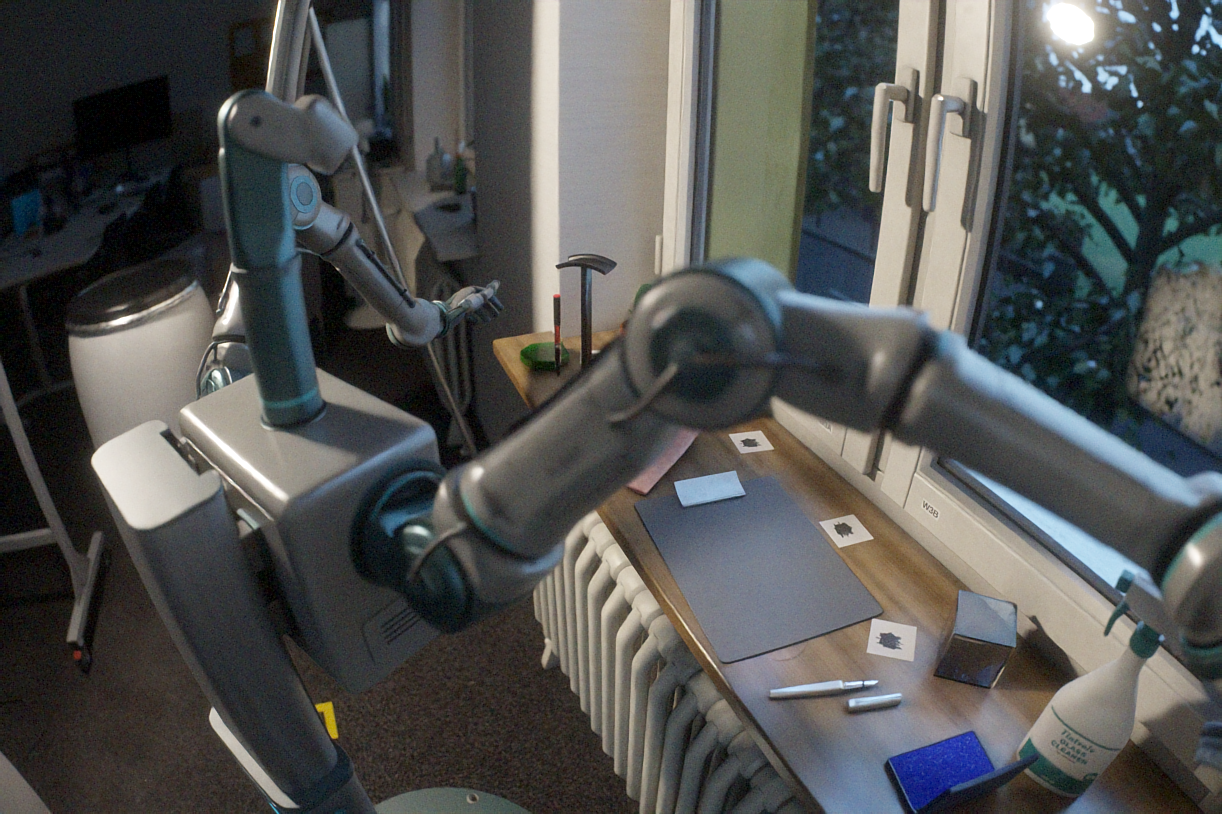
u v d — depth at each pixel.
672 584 0.862
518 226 1.675
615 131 1.354
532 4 1.310
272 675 0.542
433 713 1.559
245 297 0.516
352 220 3.700
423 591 0.506
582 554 1.183
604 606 1.095
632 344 0.387
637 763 1.125
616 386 0.411
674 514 0.984
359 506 0.537
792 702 0.693
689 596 0.839
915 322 0.338
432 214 2.518
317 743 0.609
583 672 1.315
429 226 2.360
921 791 0.566
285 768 0.576
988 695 0.675
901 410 0.340
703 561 0.897
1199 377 0.501
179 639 0.520
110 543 1.953
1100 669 0.506
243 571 0.500
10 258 2.967
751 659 0.751
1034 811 0.525
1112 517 0.300
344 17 6.161
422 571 0.502
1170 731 0.506
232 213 0.480
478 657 1.738
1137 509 0.292
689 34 1.206
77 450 2.445
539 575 0.498
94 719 1.307
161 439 0.517
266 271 0.506
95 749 1.224
